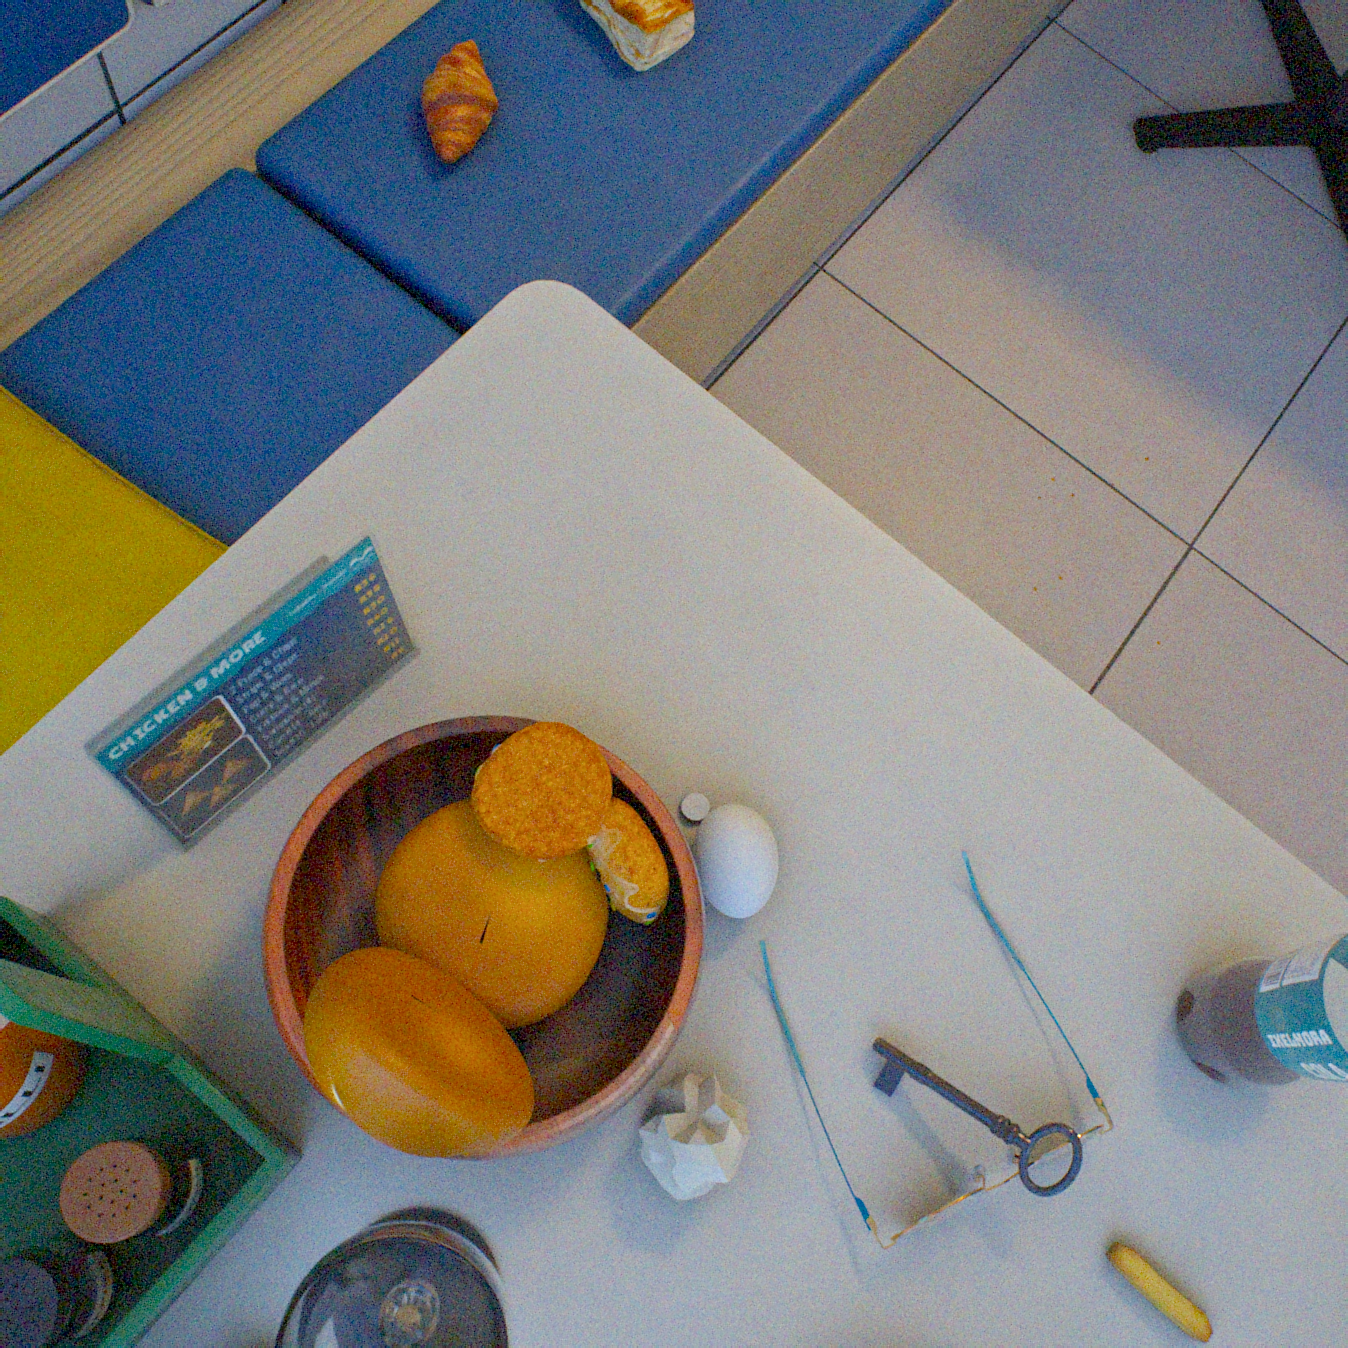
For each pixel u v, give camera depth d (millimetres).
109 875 624
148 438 1009
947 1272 628
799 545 740
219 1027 610
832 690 715
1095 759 727
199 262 1064
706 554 729
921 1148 644
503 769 585
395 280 1117
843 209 1585
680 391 760
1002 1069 664
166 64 1162
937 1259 629
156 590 925
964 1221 637
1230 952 704
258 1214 588
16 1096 510
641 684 698
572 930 597
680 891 626
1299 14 1950
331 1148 601
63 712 645
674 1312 603
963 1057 662
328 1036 484
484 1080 508
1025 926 690
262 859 638
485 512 715
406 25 1240
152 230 1127
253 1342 572
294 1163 581
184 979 614
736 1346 602
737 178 1179
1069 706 736
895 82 1399
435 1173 605
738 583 726
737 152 1188
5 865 618
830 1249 623
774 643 718
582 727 685
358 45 1224
